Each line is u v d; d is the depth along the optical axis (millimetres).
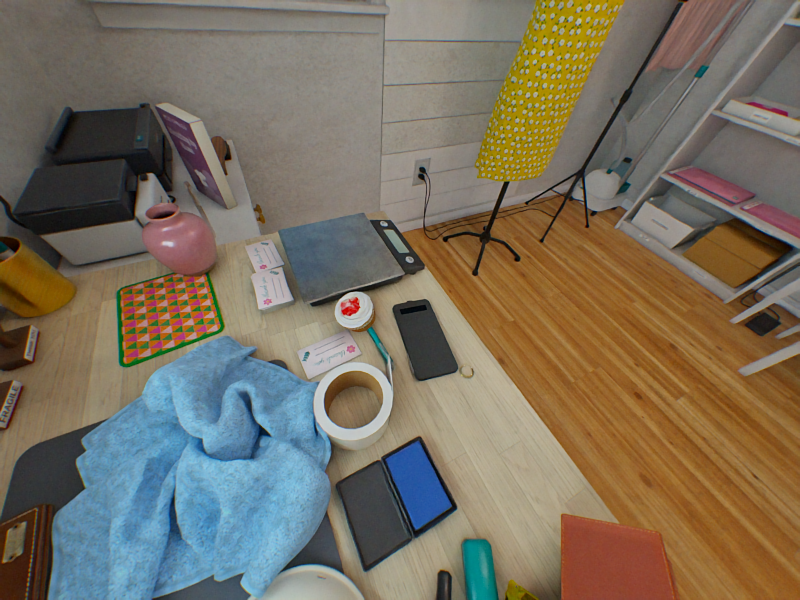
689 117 1843
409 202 1725
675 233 1835
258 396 341
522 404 431
